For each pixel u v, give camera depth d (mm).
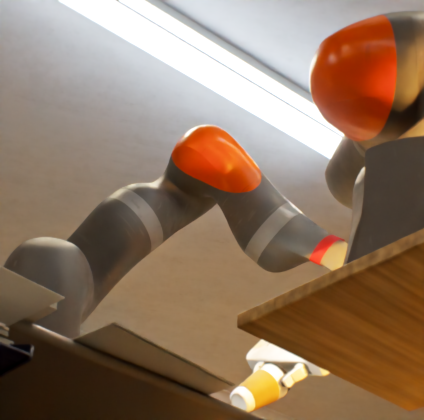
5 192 3585
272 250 1894
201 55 2817
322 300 1039
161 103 3154
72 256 1725
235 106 3156
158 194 1884
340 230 3730
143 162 3414
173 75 3044
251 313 1086
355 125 1279
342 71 1239
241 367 4731
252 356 1845
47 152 3382
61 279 1684
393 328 1086
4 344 939
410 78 1220
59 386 1197
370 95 1232
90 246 1850
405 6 2781
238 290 4124
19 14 2848
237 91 2940
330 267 1841
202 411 1247
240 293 4144
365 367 1168
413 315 1060
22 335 1088
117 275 1852
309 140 3122
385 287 1013
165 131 3270
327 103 1269
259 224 1900
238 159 1913
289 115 3024
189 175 1936
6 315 960
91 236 1851
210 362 4695
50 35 2915
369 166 1074
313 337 1109
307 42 2910
